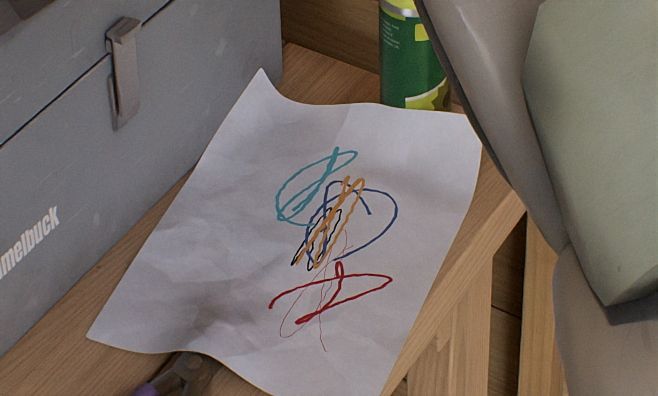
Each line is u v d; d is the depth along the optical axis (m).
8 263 0.984
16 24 0.957
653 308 0.181
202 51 1.127
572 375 0.185
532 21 0.188
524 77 0.187
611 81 0.177
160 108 1.097
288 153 1.165
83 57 1.005
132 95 1.048
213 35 1.134
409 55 1.117
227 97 1.173
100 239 1.071
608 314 0.185
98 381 0.986
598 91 0.178
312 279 1.056
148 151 1.097
